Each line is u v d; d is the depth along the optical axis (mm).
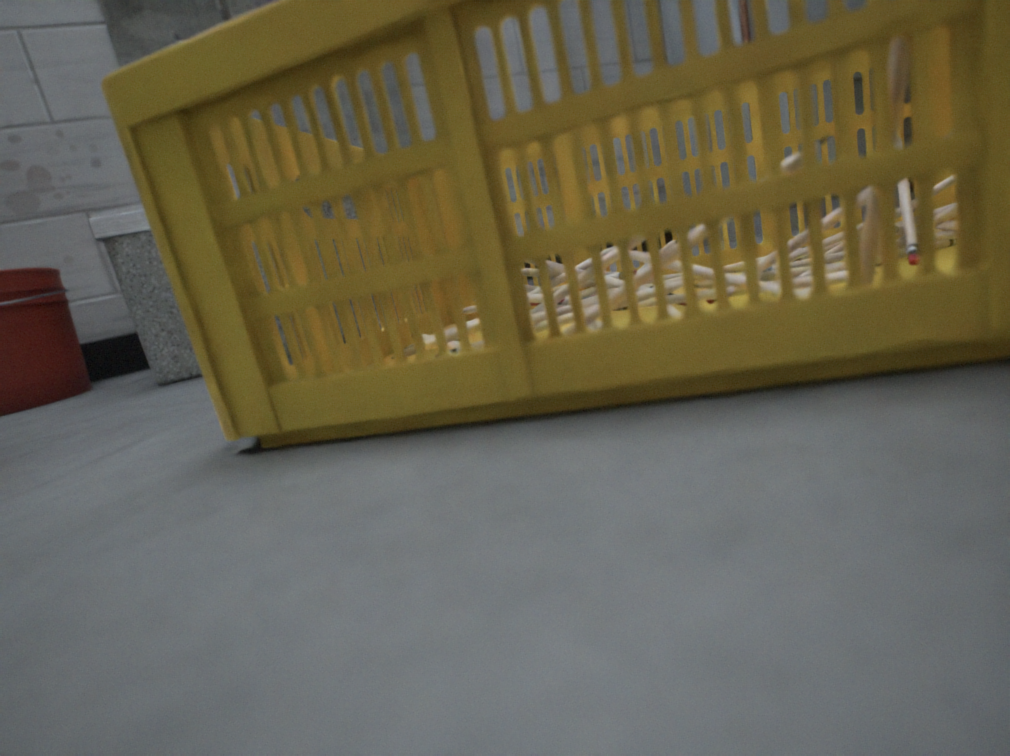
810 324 221
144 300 817
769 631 104
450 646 119
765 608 110
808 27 197
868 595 108
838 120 204
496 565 147
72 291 1270
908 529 125
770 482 159
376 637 128
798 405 212
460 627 125
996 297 200
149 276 815
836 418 193
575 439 228
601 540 148
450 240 643
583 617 119
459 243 641
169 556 200
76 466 392
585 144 575
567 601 126
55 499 314
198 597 165
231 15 1299
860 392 212
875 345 217
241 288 294
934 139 198
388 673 115
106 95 274
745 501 152
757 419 207
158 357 834
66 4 1195
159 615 159
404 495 209
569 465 203
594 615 119
